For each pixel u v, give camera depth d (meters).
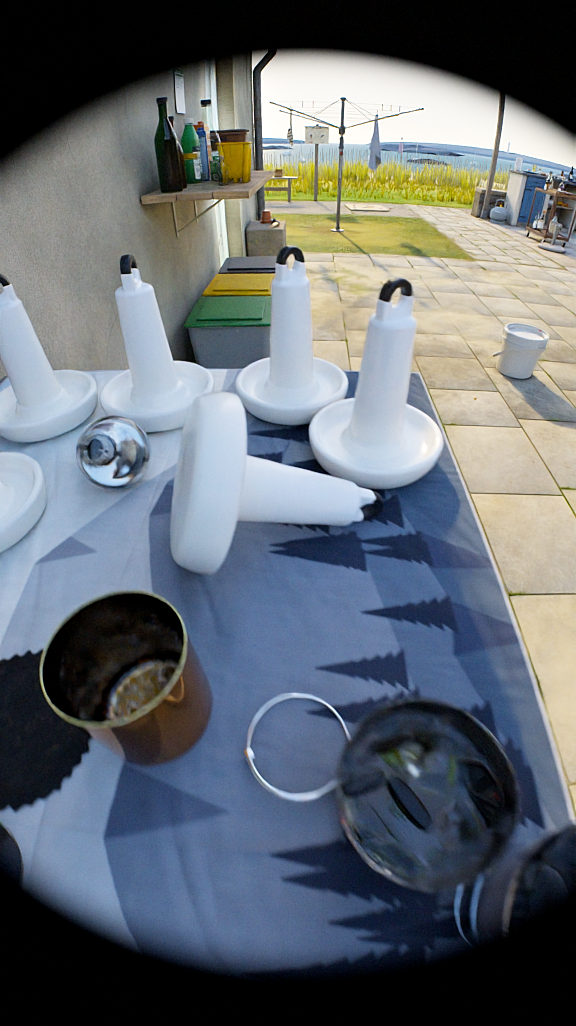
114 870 0.210
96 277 0.997
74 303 0.908
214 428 0.275
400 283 0.342
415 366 2.357
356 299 3.190
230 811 0.237
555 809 0.232
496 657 0.309
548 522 1.484
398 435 0.442
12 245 0.669
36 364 0.474
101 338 1.053
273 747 0.264
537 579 1.303
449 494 0.439
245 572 0.365
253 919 0.196
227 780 0.249
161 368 0.495
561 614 1.209
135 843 0.221
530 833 0.224
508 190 6.449
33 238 0.727
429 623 0.330
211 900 0.202
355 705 0.284
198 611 0.337
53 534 0.394
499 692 0.289
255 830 0.230
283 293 0.446
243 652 0.312
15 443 0.503
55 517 0.411
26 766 0.246
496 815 0.173
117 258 1.103
